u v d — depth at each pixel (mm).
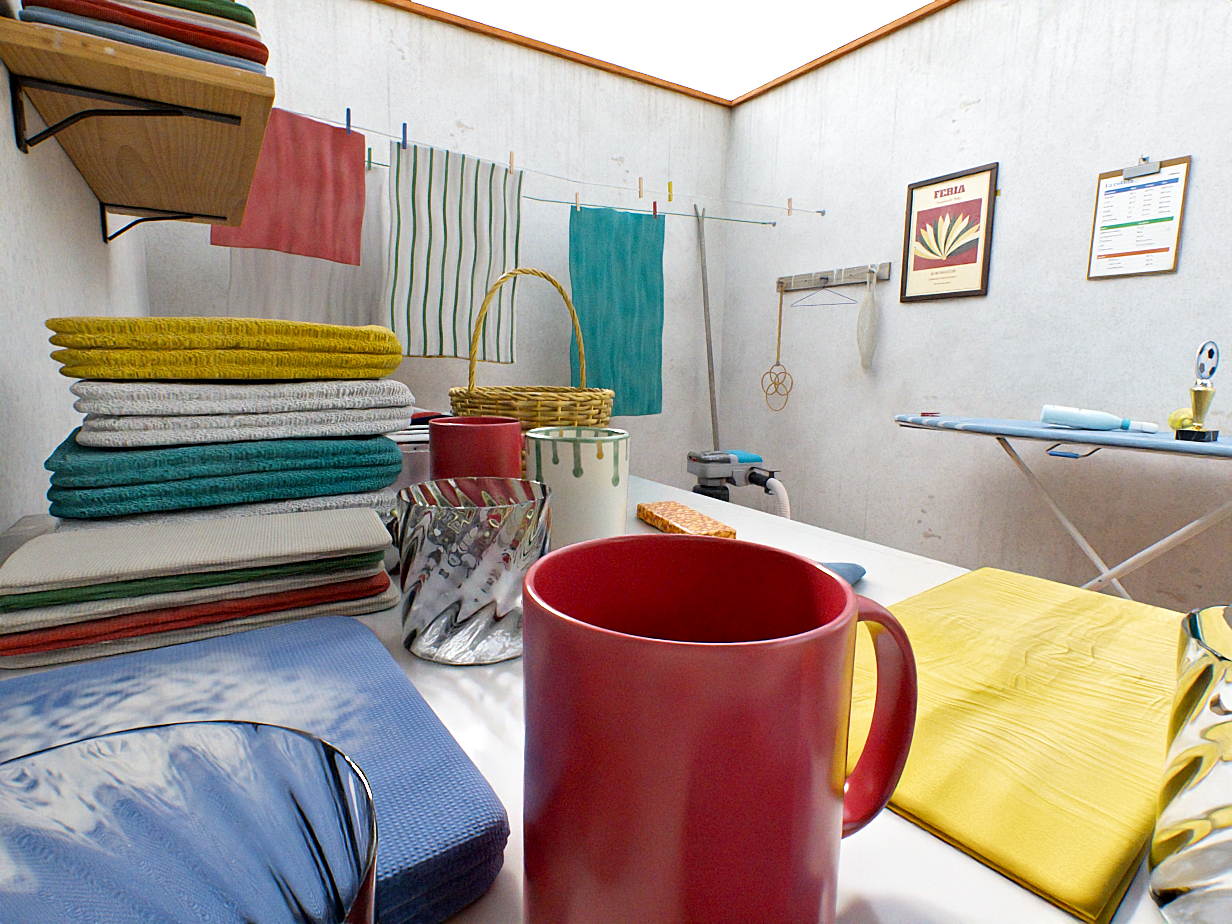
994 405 2331
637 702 123
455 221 2044
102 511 409
